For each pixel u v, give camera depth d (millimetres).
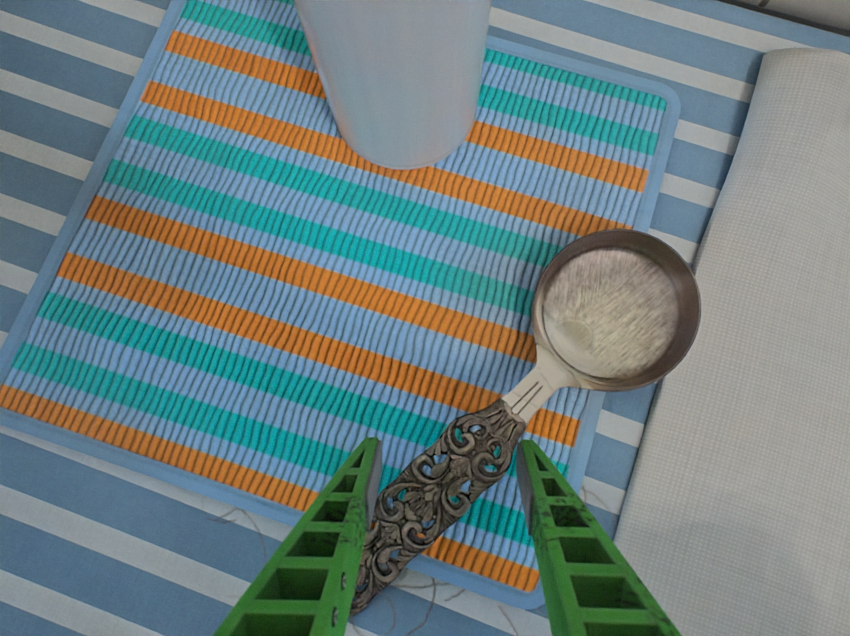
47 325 192
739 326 191
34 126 212
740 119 209
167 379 188
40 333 192
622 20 218
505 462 163
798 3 268
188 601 177
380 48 134
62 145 210
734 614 172
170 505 183
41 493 184
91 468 186
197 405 186
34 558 180
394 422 184
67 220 200
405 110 161
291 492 180
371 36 130
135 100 210
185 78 212
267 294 194
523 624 174
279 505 179
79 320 193
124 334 191
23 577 179
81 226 200
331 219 199
